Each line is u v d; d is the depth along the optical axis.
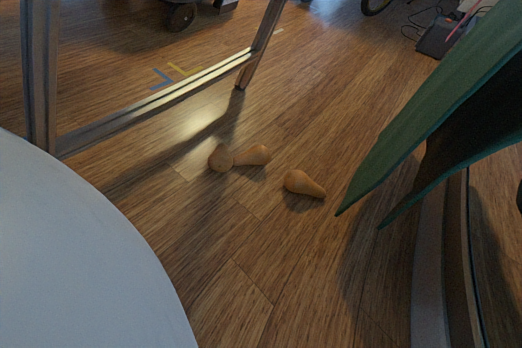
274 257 0.642
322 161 0.911
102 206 0.231
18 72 1.155
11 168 0.196
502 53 0.439
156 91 1.163
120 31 1.530
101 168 0.825
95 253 0.165
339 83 1.324
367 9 2.024
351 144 0.987
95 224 0.193
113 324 0.136
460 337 0.526
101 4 1.769
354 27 1.918
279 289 0.592
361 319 0.579
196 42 1.523
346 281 0.622
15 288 0.120
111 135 0.725
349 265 0.648
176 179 0.818
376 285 0.627
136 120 0.776
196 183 0.810
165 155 0.894
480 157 0.459
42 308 0.120
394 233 0.726
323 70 1.411
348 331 0.562
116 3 1.805
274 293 0.585
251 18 1.847
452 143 0.672
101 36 1.468
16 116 0.956
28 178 0.196
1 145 0.225
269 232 0.692
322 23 1.911
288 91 1.240
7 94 1.040
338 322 0.568
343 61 1.507
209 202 0.757
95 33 1.485
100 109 1.042
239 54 1.075
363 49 1.651
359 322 0.575
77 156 0.852
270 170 0.869
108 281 0.153
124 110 0.771
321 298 0.591
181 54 1.412
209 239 0.665
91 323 0.129
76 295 0.134
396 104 1.216
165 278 0.215
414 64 1.556
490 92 0.681
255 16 1.880
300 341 0.538
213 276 0.596
